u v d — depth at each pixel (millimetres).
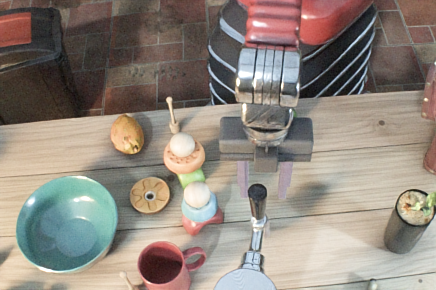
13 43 1727
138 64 2314
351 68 1641
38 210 1030
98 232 1031
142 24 2450
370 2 1345
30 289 982
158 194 1059
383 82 2177
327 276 965
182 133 1009
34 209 1021
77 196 1056
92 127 1184
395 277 957
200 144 1044
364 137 1126
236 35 1436
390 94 1184
